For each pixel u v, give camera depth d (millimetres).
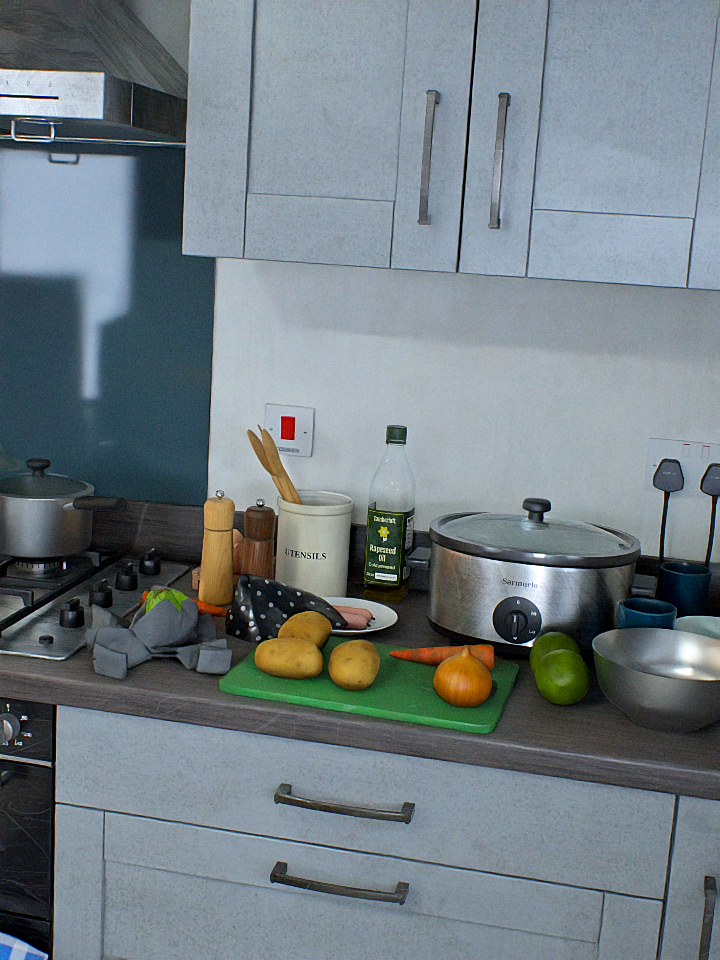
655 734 1562
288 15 1718
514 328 2036
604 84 1647
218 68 1741
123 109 1683
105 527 2234
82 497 1960
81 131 1908
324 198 1742
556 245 1687
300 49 1723
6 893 1724
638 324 1993
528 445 2065
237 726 1583
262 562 1918
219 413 2170
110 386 2197
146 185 2118
